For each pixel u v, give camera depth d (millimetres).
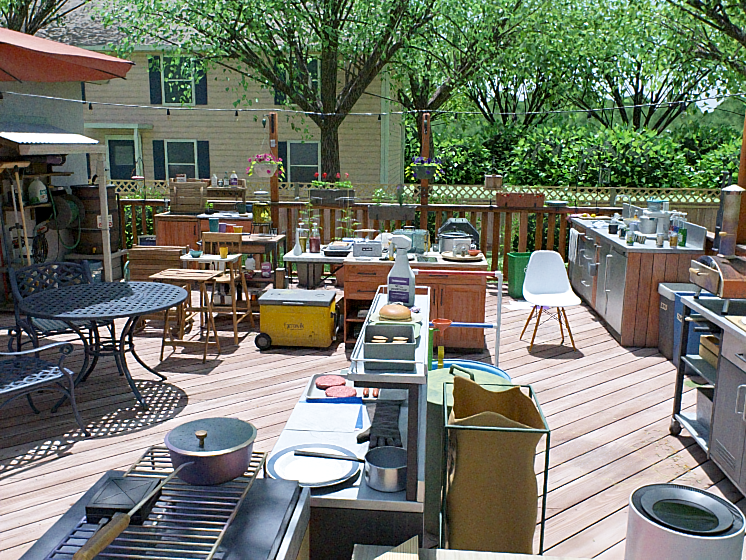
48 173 7707
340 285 8502
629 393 4935
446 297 5699
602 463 3841
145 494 1364
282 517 1462
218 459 1447
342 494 1737
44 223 7530
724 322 3489
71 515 1461
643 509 1550
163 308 4417
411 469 1691
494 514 2481
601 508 3362
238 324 6702
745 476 3240
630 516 1549
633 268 5930
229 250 6613
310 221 8414
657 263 5903
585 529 3178
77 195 8411
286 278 6387
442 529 2430
